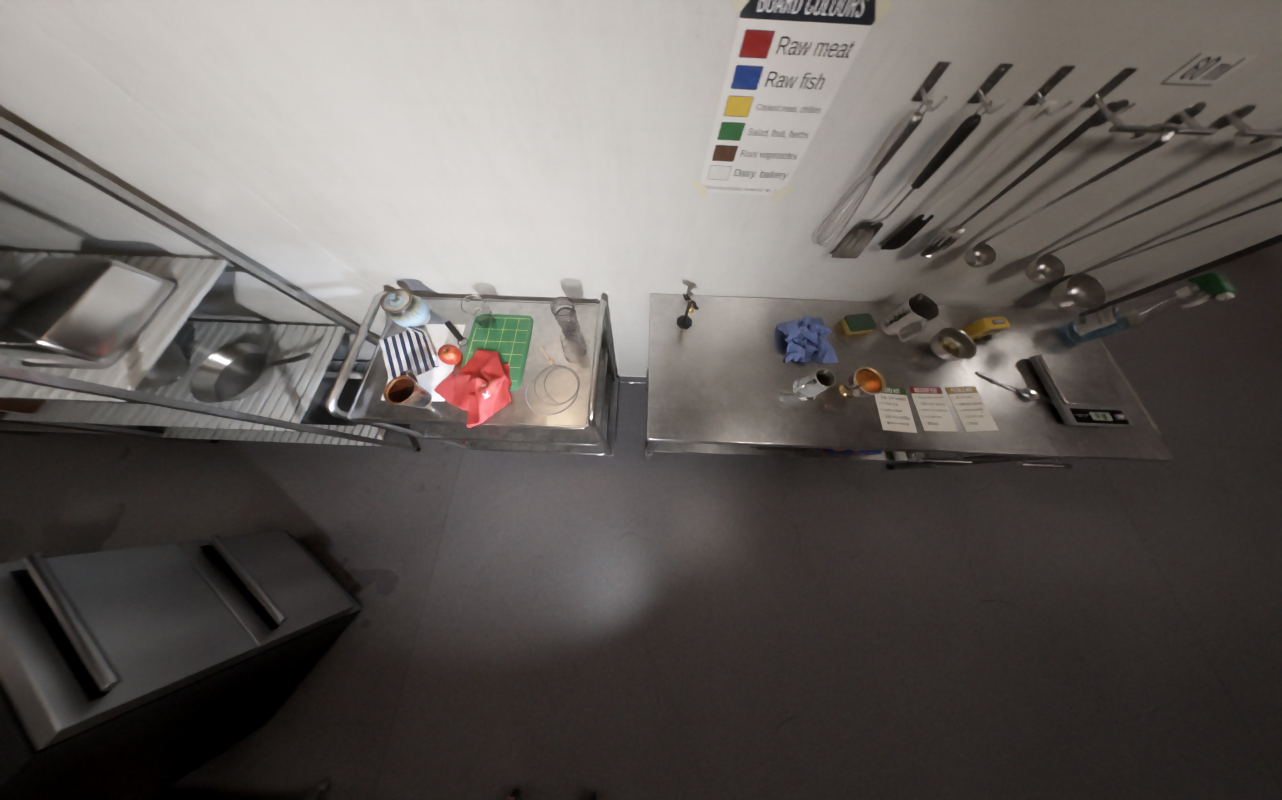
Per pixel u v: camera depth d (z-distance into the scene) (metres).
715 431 0.831
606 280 0.967
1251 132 0.485
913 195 0.658
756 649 1.349
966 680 1.315
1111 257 0.798
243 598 1.065
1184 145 0.548
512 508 1.567
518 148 0.598
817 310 0.995
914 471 1.663
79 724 0.659
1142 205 0.659
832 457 1.424
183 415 1.115
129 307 0.787
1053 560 1.500
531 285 1.006
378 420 0.863
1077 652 1.358
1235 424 1.791
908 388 0.888
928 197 0.661
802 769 1.202
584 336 0.980
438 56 0.473
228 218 0.790
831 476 1.648
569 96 0.515
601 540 1.513
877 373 0.806
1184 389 1.877
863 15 0.414
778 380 0.893
